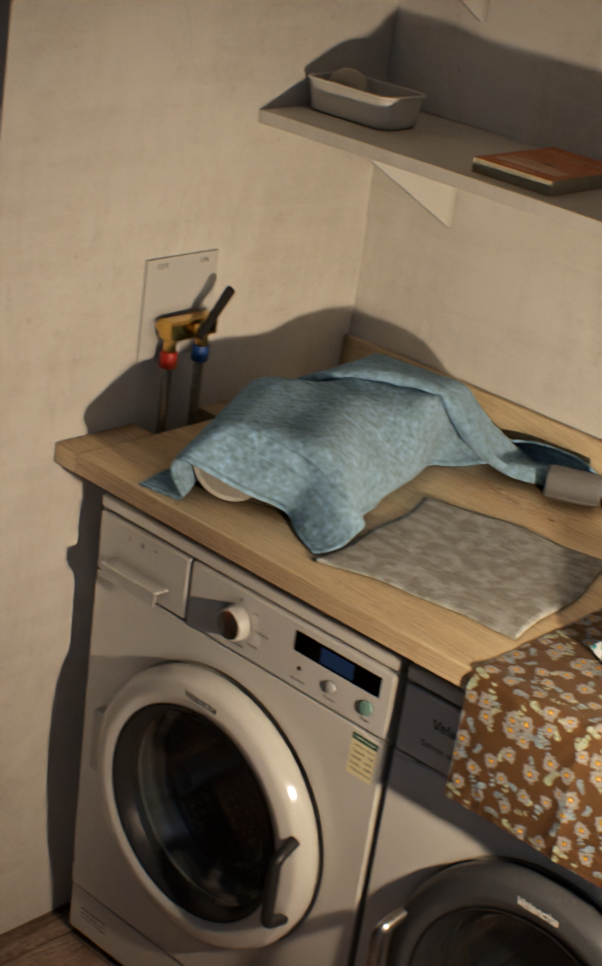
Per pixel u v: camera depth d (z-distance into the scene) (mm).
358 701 2301
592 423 2687
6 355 2430
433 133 2626
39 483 2572
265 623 2396
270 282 2796
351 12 2699
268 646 2401
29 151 2323
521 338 2748
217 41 2508
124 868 2759
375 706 2281
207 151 2578
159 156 2509
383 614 2194
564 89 2590
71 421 2575
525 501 2591
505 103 2671
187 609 2515
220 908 2565
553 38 2583
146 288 2583
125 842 2664
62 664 2758
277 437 2389
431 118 2737
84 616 2756
